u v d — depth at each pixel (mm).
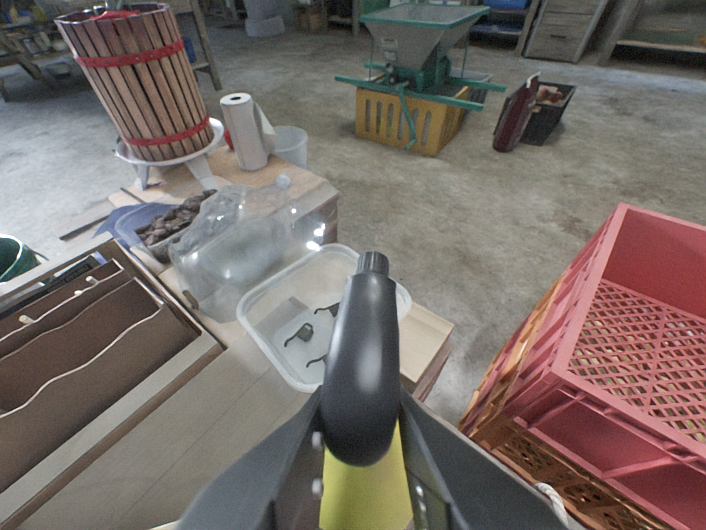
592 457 390
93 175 1923
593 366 488
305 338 416
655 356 494
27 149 2229
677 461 299
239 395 383
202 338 429
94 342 501
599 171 1675
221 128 1195
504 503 64
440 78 1831
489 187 1626
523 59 3070
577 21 2723
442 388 932
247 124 1173
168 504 312
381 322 120
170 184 1264
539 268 1233
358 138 2089
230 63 3533
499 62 3040
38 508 327
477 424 575
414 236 1397
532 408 409
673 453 299
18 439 319
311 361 393
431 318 446
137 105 926
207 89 2947
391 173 1768
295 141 1693
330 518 214
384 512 208
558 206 1491
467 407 882
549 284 1177
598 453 378
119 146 1124
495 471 74
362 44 3816
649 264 540
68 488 326
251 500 69
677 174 1620
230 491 73
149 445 350
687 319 536
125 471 334
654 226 503
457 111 1871
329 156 1940
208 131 1122
